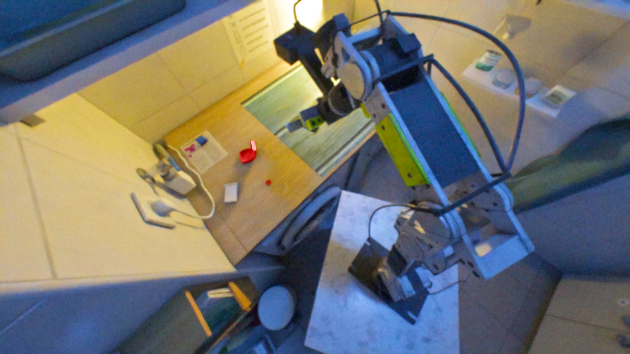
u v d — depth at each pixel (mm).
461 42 879
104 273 233
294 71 960
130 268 270
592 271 1123
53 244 210
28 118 307
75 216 258
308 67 350
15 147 260
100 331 279
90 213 283
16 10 339
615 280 970
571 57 683
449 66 976
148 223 384
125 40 326
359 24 1180
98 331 275
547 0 644
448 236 187
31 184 241
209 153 766
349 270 570
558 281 1246
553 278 1255
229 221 639
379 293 505
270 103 870
